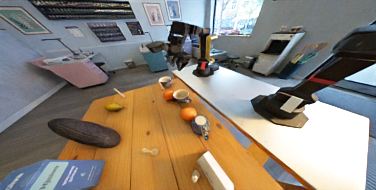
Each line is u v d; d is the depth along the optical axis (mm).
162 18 2539
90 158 306
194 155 296
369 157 707
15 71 1487
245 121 380
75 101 1561
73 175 211
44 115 1318
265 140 314
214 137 340
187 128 378
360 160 255
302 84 276
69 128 244
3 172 770
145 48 2370
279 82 1682
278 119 371
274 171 676
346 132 320
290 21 1499
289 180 633
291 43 1411
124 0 2019
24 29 1691
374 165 668
